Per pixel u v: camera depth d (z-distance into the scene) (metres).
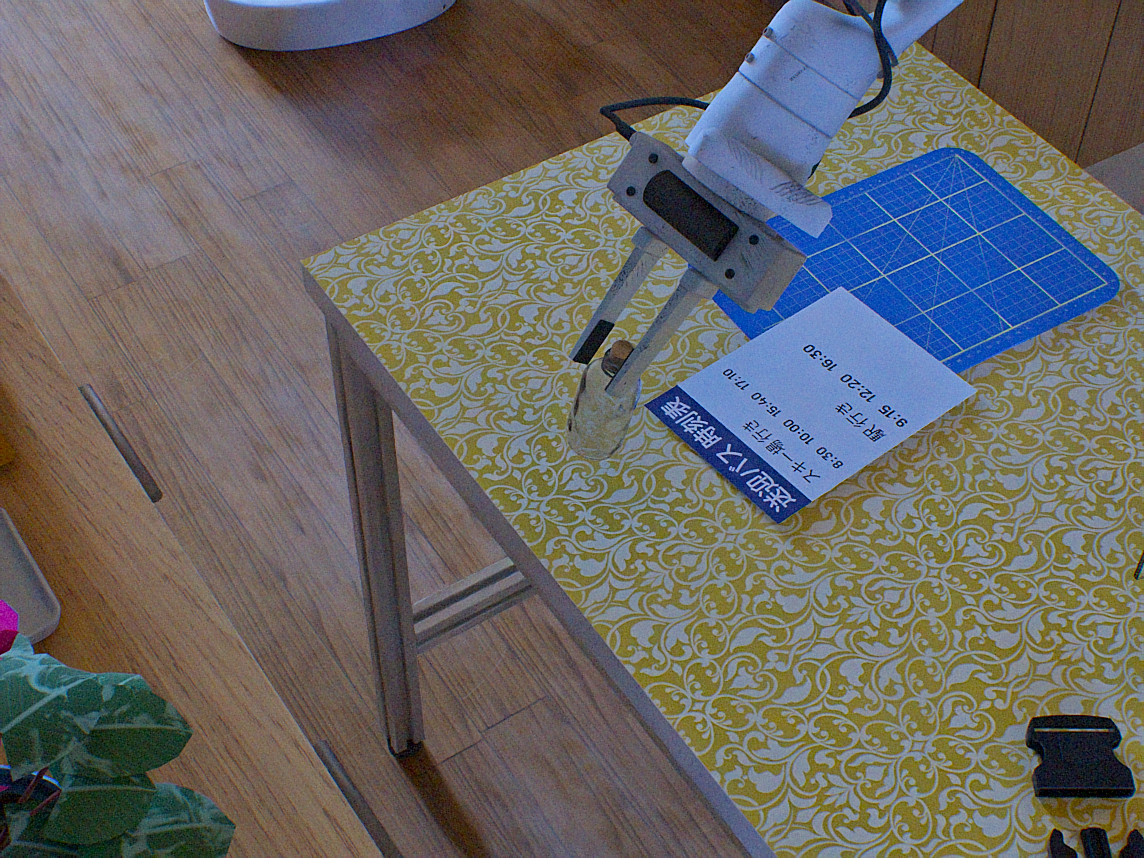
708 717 1.144
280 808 1.051
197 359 2.372
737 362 1.357
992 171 1.515
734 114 1.025
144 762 0.859
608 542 1.241
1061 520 1.258
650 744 1.973
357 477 1.599
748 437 1.305
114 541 1.186
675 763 1.193
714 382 1.343
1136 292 1.418
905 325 1.387
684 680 1.163
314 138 2.691
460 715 1.997
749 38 2.874
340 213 2.575
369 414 1.549
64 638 1.133
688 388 1.338
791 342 1.372
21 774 0.830
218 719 1.092
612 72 2.810
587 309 1.400
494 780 1.941
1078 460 1.296
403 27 2.873
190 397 2.325
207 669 1.117
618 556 1.233
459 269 1.430
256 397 2.326
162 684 1.110
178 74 2.797
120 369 2.359
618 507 1.263
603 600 1.207
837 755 1.126
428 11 2.877
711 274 1.046
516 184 1.502
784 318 1.391
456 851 1.882
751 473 1.281
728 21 2.906
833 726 1.140
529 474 1.283
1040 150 1.538
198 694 1.105
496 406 1.328
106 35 2.866
